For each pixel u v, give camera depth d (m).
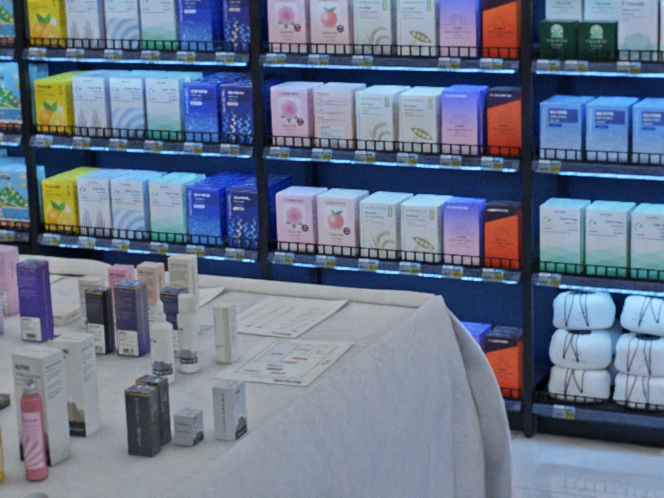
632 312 4.976
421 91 5.074
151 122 5.442
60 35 5.493
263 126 5.233
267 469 2.977
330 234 5.248
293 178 5.675
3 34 5.588
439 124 5.034
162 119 5.421
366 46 5.041
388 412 3.449
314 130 5.232
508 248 5.005
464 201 5.055
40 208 5.773
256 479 2.937
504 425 3.891
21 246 5.735
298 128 5.204
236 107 5.277
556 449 4.993
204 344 3.621
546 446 5.020
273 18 5.153
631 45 4.696
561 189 5.247
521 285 5.415
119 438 3.060
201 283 4.088
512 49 4.850
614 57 4.733
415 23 4.959
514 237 4.988
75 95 5.527
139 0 5.365
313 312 3.830
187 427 2.998
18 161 5.904
